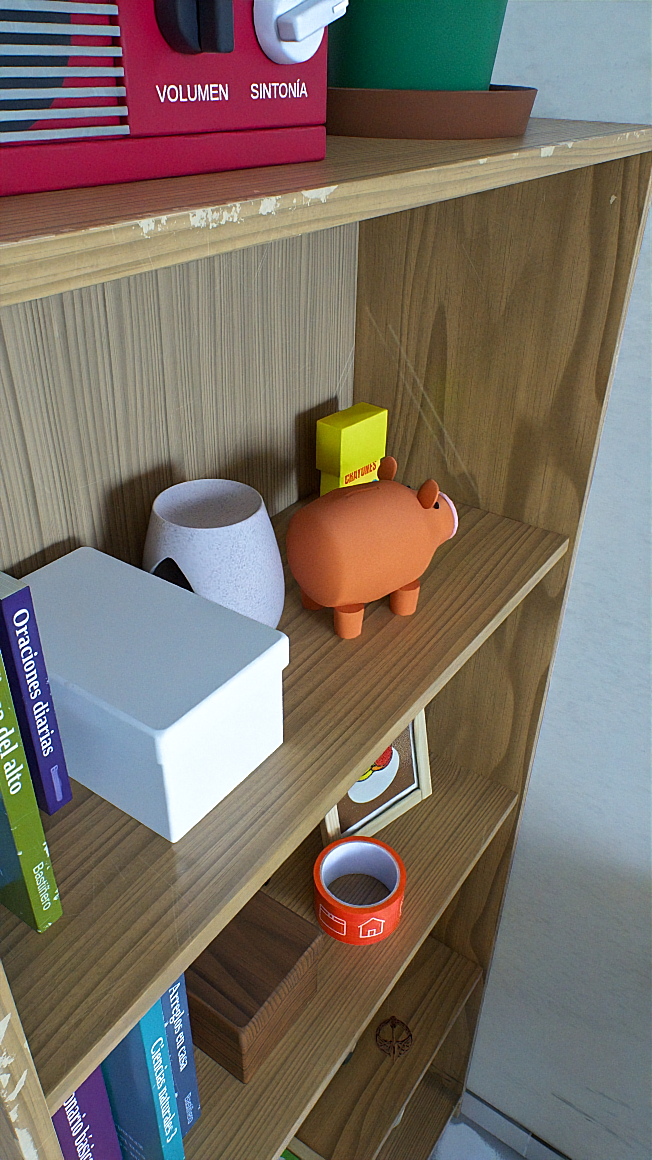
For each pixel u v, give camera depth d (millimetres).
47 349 556
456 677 985
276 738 556
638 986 1061
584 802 981
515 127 523
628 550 811
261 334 736
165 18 300
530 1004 1205
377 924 819
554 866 1056
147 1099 555
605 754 933
